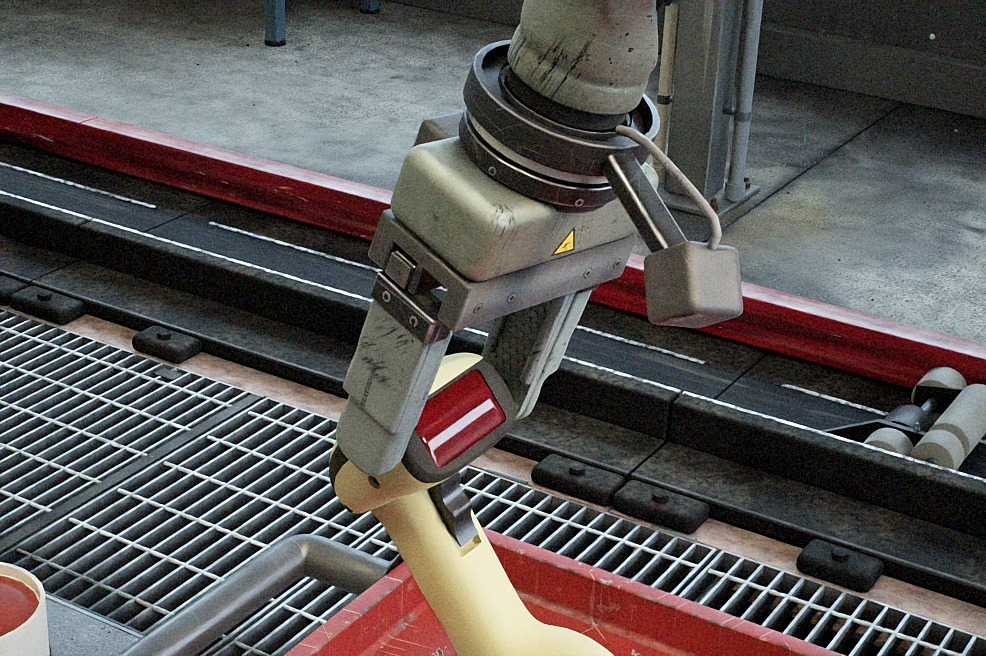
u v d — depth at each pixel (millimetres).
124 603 2338
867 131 4265
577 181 600
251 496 2563
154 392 2848
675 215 3684
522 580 1007
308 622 2313
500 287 615
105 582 2342
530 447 2684
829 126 4289
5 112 3781
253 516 2553
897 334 2857
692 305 559
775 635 934
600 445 2679
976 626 2331
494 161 601
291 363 2894
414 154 606
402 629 974
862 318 2910
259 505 2560
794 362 2978
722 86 3660
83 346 2993
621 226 649
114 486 2576
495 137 594
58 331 3058
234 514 2510
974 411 2629
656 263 573
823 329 2917
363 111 4248
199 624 939
